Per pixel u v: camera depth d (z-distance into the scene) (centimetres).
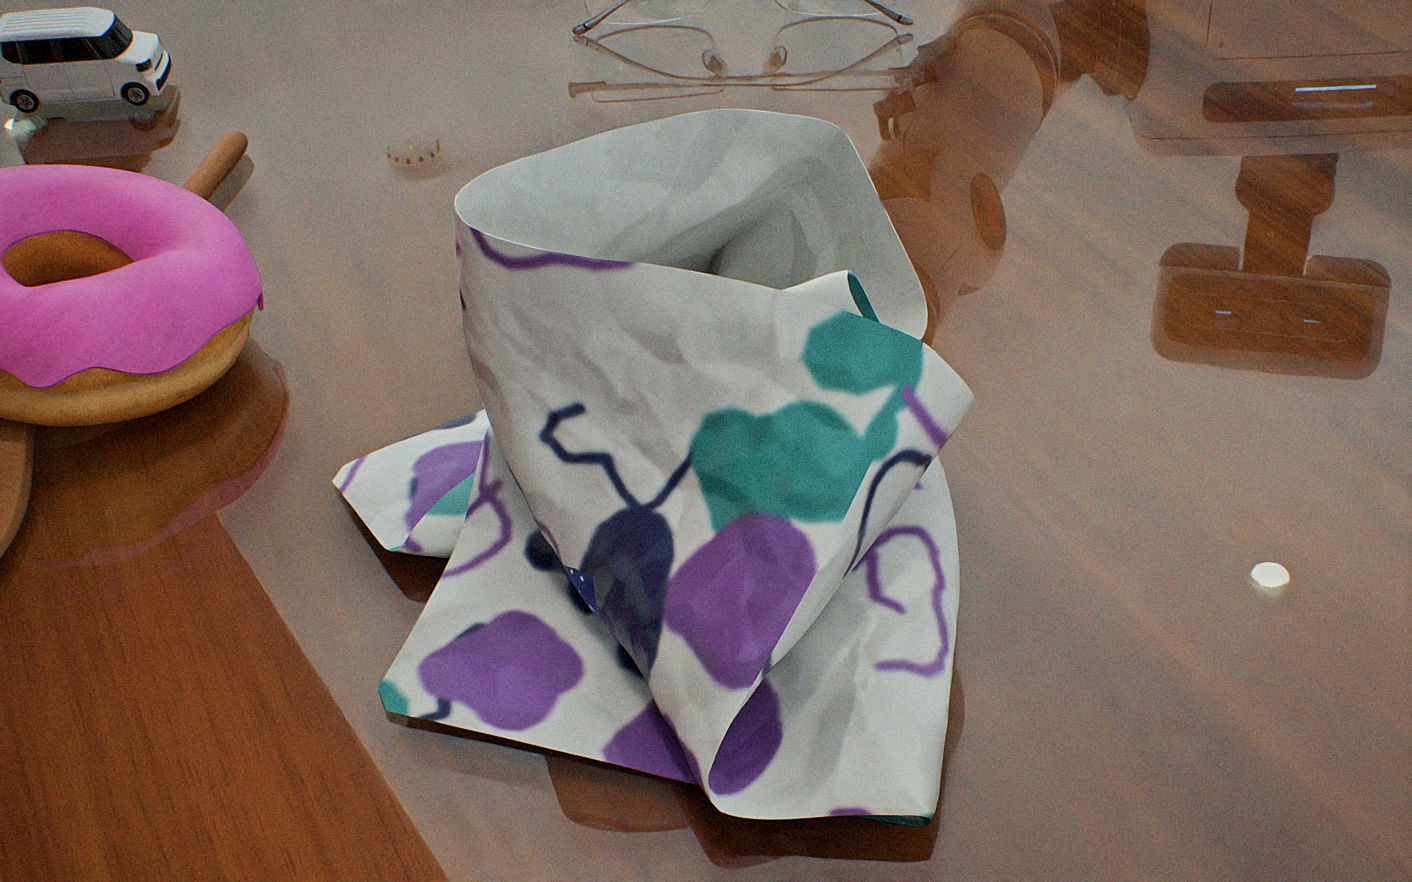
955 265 59.2
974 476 50.7
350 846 41.4
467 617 45.0
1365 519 48.6
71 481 52.3
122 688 45.7
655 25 74.1
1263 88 67.7
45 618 47.8
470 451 49.9
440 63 72.2
